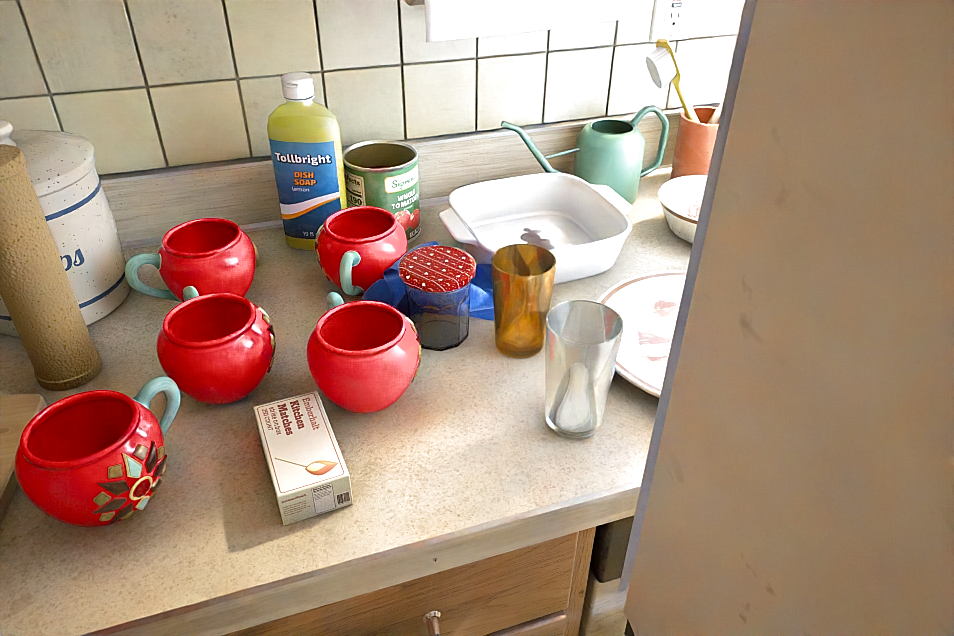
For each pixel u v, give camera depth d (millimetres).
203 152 978
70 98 890
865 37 253
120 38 871
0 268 671
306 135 901
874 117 256
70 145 804
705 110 1161
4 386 764
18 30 833
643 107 1092
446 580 675
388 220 922
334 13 935
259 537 611
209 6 883
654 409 747
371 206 914
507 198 1060
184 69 913
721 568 408
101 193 836
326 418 675
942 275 249
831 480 320
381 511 635
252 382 725
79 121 907
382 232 943
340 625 659
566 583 749
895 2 239
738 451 369
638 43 1108
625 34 1087
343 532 617
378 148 1029
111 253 853
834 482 319
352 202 987
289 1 909
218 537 611
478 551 634
